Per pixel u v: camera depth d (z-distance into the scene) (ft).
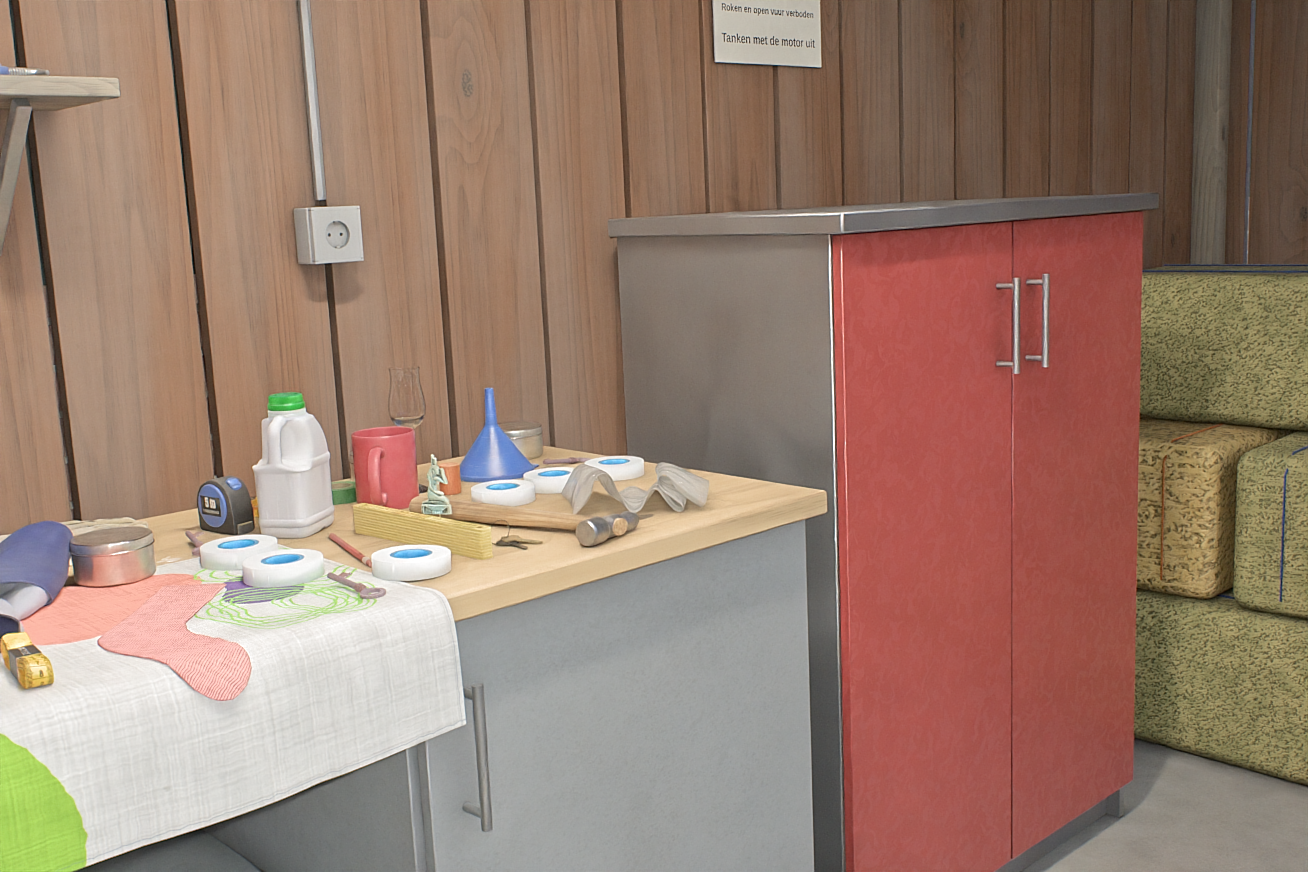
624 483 6.050
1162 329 10.516
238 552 4.823
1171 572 9.907
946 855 7.482
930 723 7.248
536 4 7.146
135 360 5.854
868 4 9.027
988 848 7.782
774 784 5.770
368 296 6.616
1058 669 8.141
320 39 6.309
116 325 5.783
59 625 4.257
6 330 5.472
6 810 3.445
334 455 6.564
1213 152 12.280
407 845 4.614
